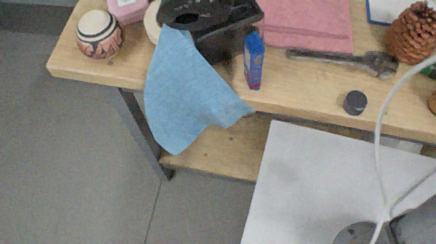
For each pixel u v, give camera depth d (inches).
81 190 59.11
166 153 50.87
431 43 23.19
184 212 57.05
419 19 22.23
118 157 61.30
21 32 74.22
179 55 22.62
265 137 51.25
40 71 69.55
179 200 57.88
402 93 24.32
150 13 26.80
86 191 59.01
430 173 10.62
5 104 66.79
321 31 26.31
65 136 63.34
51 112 65.51
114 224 56.60
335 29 26.36
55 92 67.29
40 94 67.29
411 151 44.85
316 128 51.49
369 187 22.67
